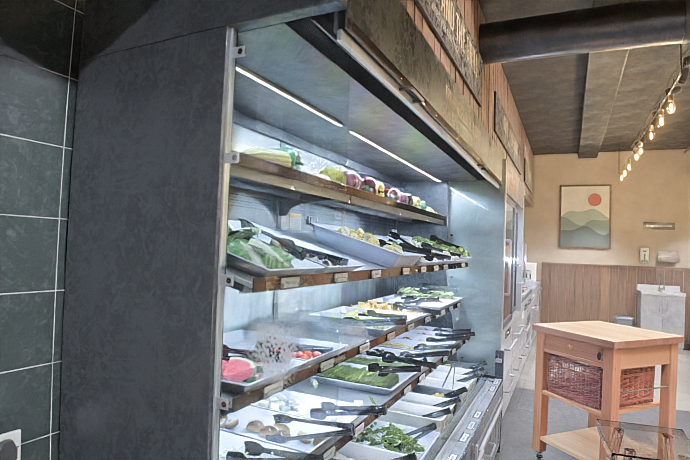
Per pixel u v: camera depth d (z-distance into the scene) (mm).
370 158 2559
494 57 3047
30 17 1180
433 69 1548
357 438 1979
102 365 1166
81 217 1229
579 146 6608
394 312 2233
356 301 2780
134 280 1127
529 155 7013
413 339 2912
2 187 1134
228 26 1042
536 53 2939
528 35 2885
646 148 6879
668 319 6417
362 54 1056
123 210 1156
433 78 1549
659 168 6922
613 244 7155
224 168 1034
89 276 1203
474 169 2786
